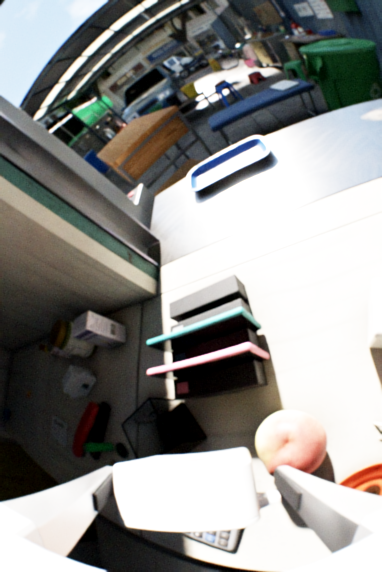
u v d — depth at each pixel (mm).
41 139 381
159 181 2930
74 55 2472
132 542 255
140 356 428
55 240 313
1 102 264
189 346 324
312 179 367
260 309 327
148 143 1084
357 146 327
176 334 293
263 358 270
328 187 338
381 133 297
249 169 486
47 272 388
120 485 69
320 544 107
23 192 258
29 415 651
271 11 1636
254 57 3930
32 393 694
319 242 312
